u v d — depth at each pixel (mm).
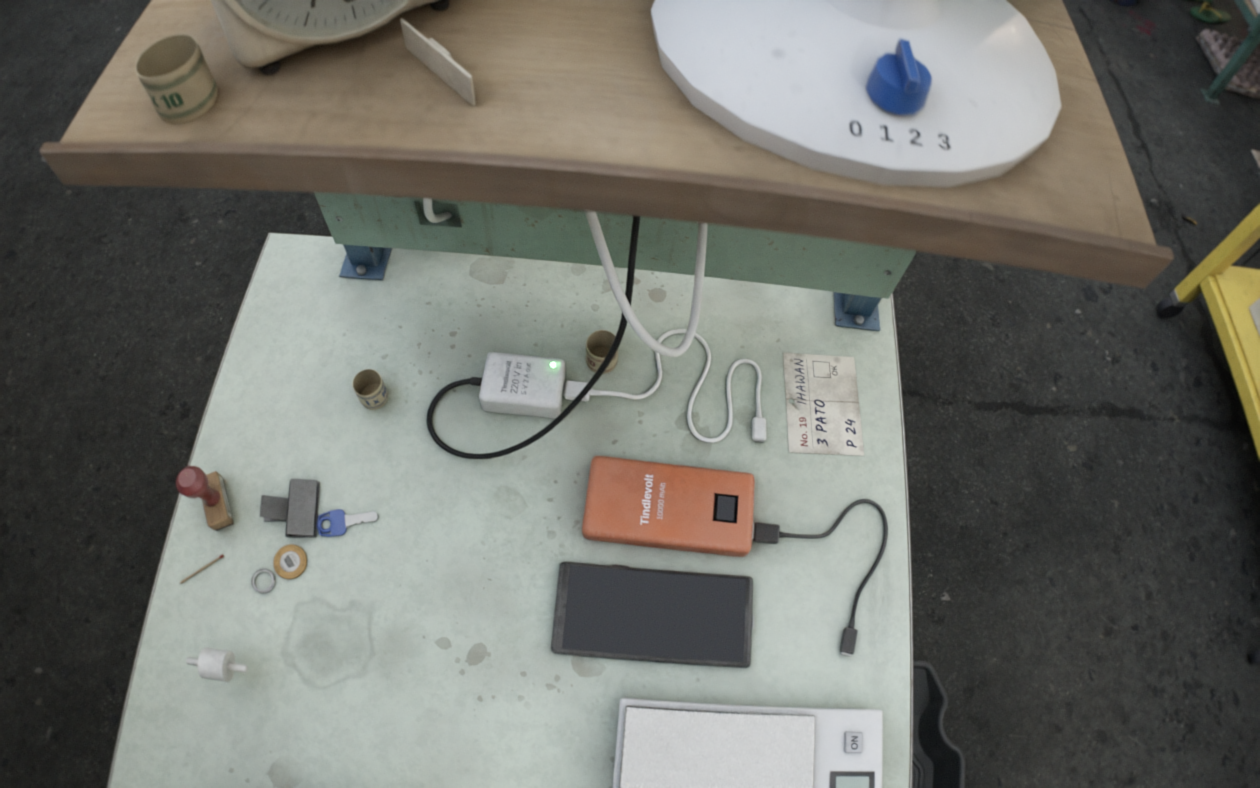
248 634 591
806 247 642
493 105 324
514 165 298
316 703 570
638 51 342
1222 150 2038
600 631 595
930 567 1438
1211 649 1349
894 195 307
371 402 672
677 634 595
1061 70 354
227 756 546
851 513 652
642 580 614
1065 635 1373
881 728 549
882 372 715
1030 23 371
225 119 320
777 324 735
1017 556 1447
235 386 692
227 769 541
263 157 303
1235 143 2061
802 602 617
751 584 615
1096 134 333
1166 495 1508
